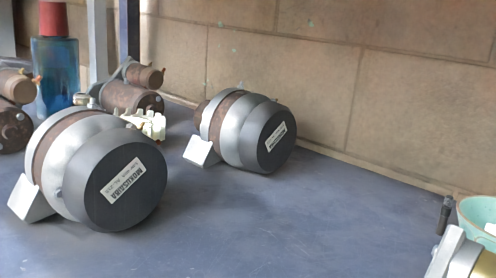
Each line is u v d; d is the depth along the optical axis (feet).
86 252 1.378
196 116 2.281
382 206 1.903
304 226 1.662
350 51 2.417
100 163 1.304
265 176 2.109
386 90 2.315
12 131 2.049
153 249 1.425
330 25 2.473
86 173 1.287
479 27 1.949
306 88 2.672
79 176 1.287
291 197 1.903
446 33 2.053
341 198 1.943
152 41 3.703
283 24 2.701
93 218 1.344
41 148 1.424
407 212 1.869
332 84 2.537
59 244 1.407
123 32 3.522
